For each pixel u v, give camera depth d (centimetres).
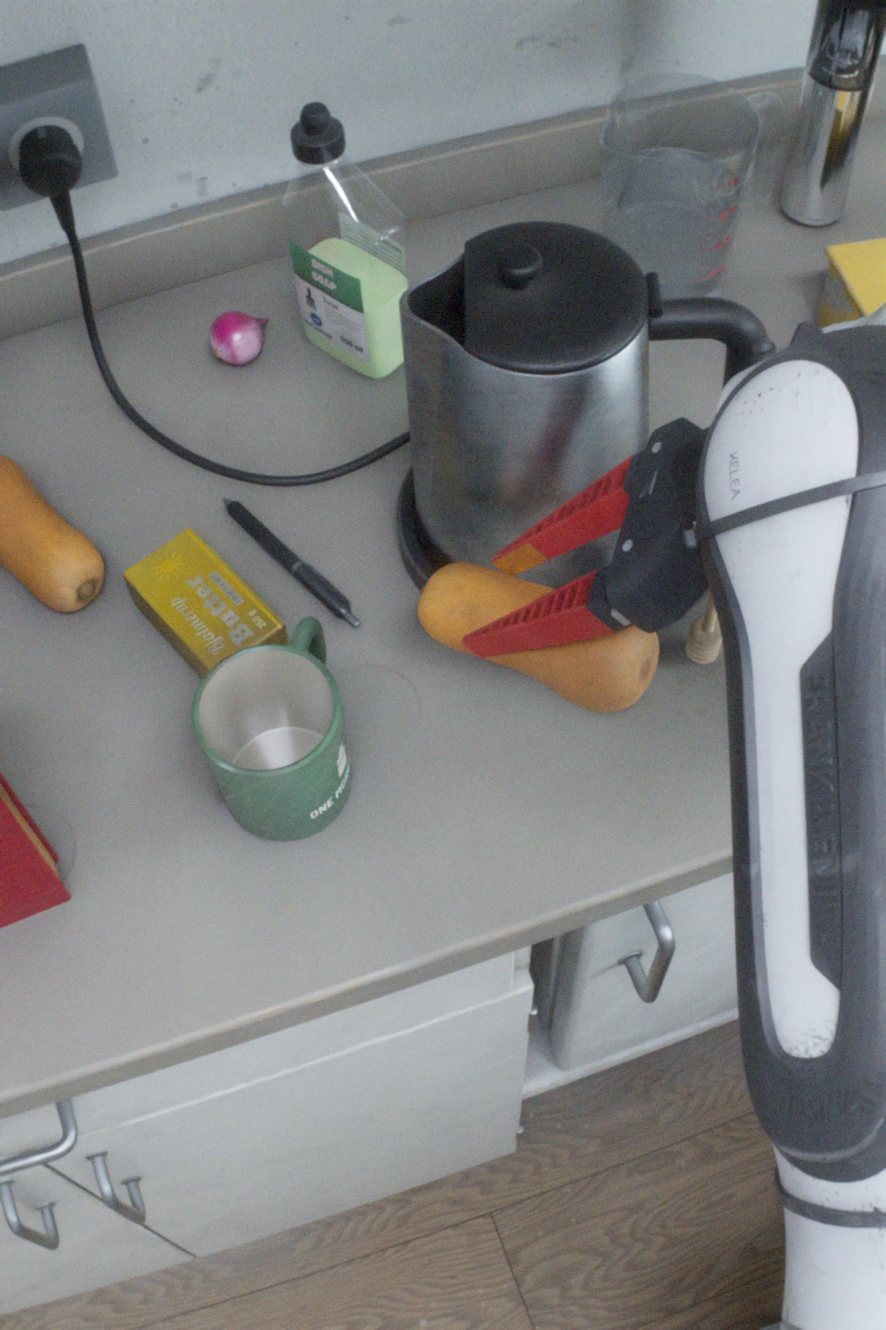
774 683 40.0
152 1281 149.1
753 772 40.4
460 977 86.3
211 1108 92.8
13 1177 92.3
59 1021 73.6
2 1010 73.9
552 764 80.7
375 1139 117.6
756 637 40.9
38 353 98.6
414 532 87.2
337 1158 119.3
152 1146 96.4
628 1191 153.3
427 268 101.6
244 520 88.9
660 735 81.5
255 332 94.8
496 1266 149.5
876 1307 36.8
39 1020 73.6
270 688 77.7
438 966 76.2
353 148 98.7
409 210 102.9
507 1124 131.5
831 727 38.1
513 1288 148.2
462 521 79.7
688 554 59.6
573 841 78.3
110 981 74.7
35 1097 72.7
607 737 81.5
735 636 41.4
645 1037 129.3
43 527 84.5
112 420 95.0
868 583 38.0
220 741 77.6
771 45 102.5
